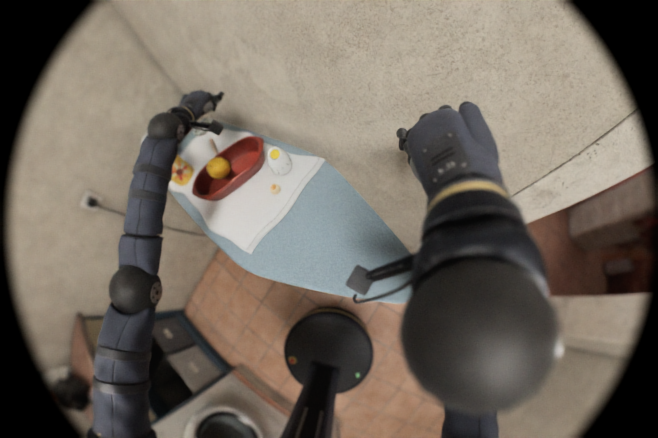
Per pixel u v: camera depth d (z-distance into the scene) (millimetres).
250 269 343
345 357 763
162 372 645
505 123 129
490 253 61
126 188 489
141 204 181
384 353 956
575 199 107
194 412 436
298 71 232
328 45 168
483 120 88
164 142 201
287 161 367
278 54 210
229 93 381
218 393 638
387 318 1035
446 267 68
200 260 1164
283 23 152
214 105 321
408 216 478
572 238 948
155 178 197
